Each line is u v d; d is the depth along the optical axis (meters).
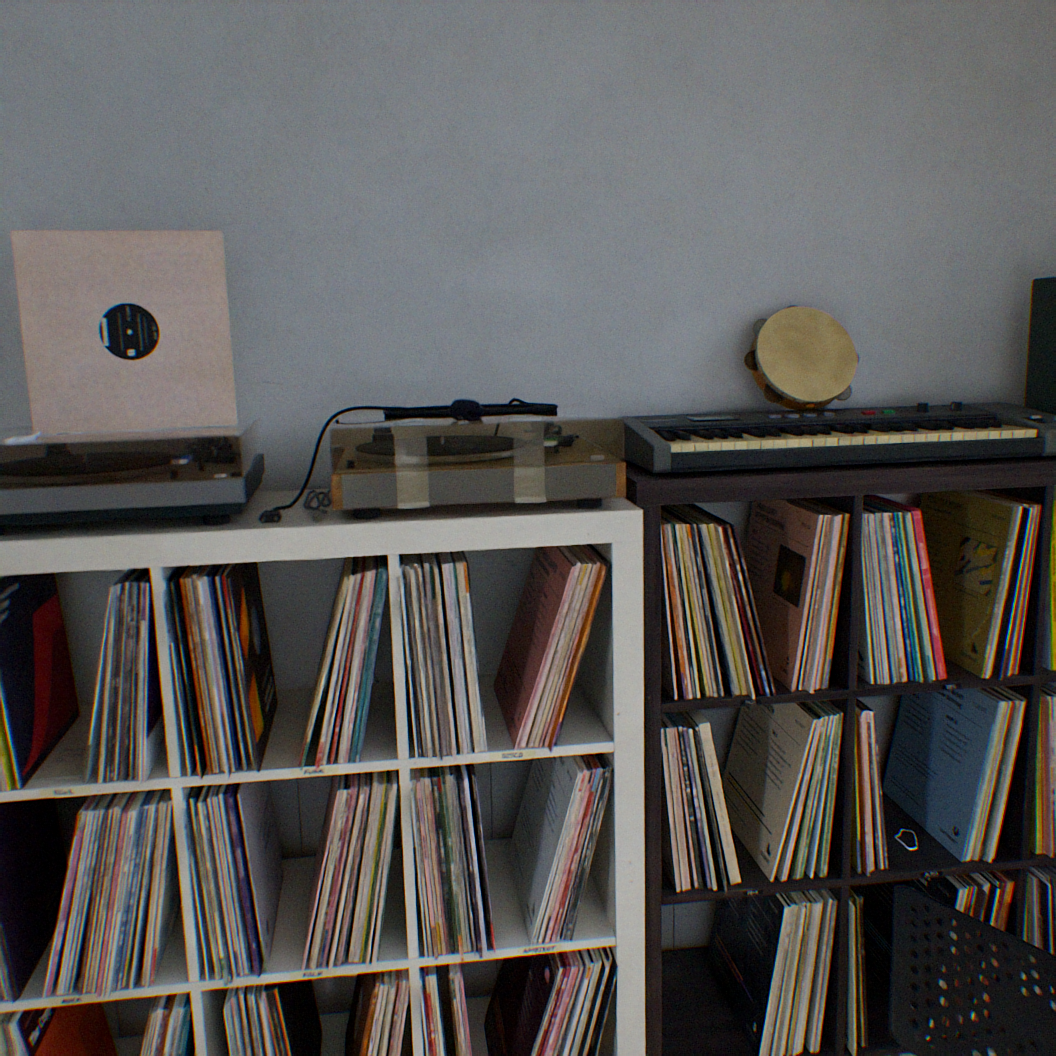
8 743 1.589
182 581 1.562
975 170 2.135
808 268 2.121
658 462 1.751
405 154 1.968
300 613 2.097
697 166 2.051
